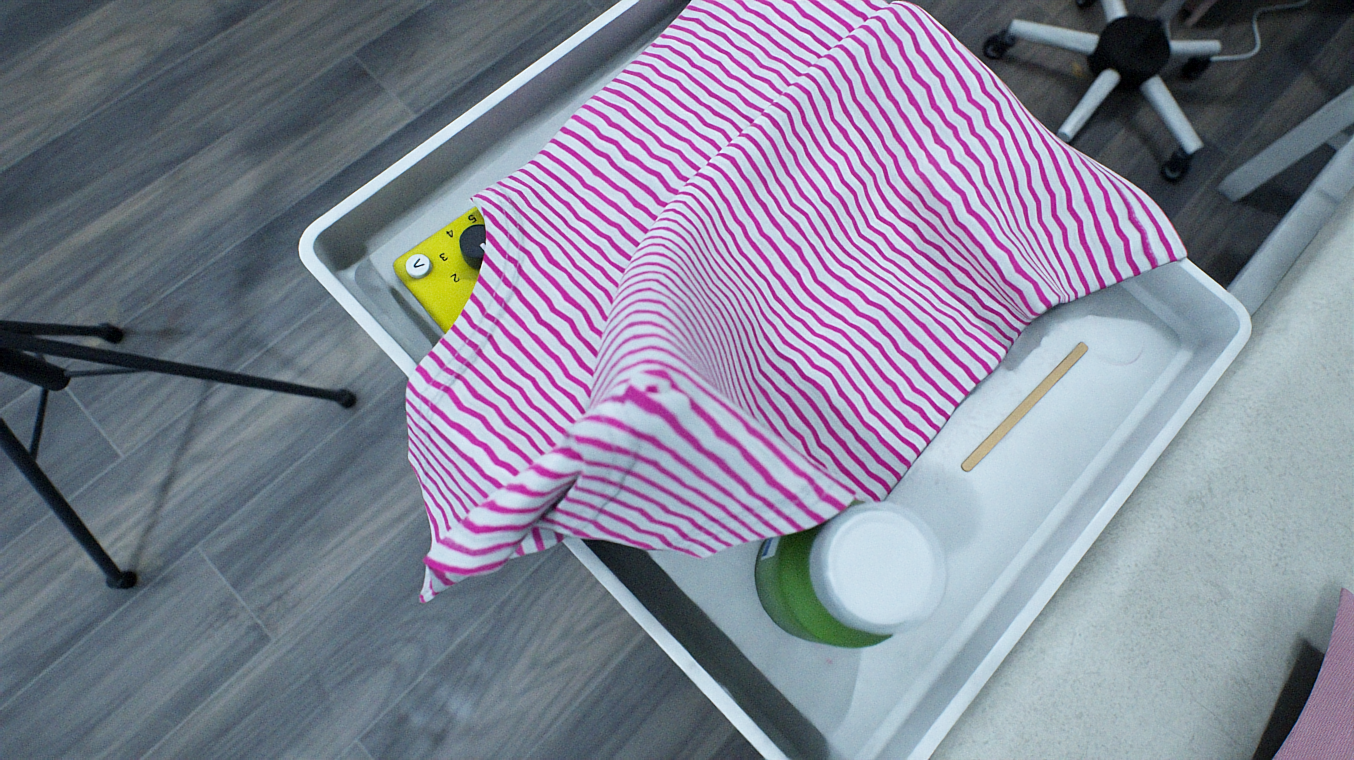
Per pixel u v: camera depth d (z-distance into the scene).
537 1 1.479
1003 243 0.393
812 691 0.356
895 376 0.400
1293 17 1.644
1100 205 0.410
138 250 1.249
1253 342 0.629
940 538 0.384
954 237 0.412
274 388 1.060
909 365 0.402
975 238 0.399
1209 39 1.603
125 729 1.037
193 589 1.098
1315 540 0.556
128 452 1.149
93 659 1.059
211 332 1.218
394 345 0.354
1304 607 0.539
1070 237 0.417
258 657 1.079
